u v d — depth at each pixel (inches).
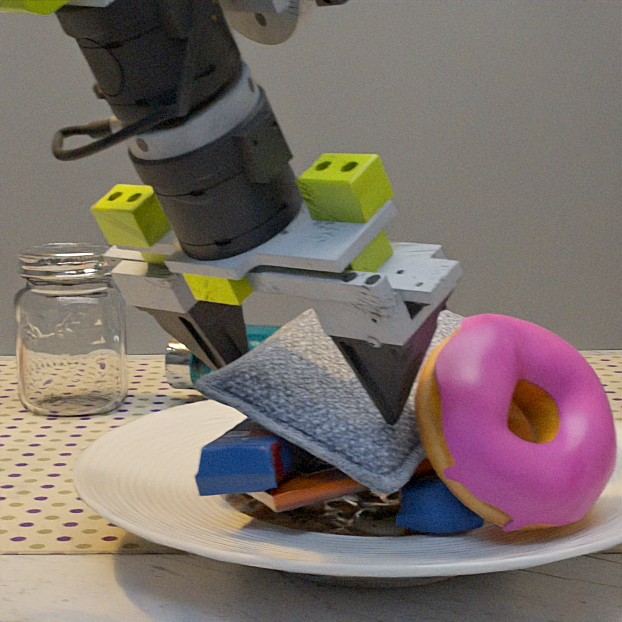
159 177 21.91
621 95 45.90
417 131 46.40
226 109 21.33
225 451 24.47
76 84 46.39
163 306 25.62
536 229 47.08
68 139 46.85
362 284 21.13
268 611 24.94
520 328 24.71
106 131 23.25
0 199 47.44
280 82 46.15
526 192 46.78
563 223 47.00
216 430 31.20
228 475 24.41
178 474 28.47
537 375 24.65
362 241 21.54
